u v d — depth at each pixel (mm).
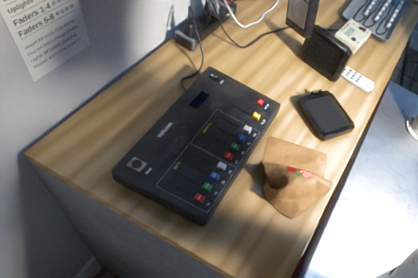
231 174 755
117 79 881
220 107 838
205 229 731
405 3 1436
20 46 589
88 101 825
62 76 711
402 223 1075
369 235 1020
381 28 1294
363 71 1142
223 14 1041
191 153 753
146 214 712
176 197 694
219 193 725
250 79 982
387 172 1161
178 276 919
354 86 1092
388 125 1277
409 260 565
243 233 750
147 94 858
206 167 746
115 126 791
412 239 1055
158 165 717
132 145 779
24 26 576
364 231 1022
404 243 1040
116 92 836
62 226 1019
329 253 955
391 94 1370
